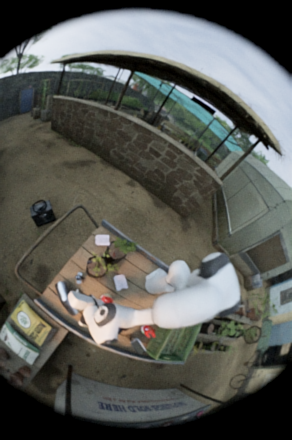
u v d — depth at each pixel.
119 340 0.512
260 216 1.512
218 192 3.828
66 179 1.874
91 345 0.813
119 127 1.855
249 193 2.111
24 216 1.246
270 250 1.624
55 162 1.960
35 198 1.449
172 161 1.902
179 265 0.566
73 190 1.829
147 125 1.634
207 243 2.551
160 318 0.225
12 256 0.925
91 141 2.339
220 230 2.605
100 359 0.718
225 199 3.066
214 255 0.295
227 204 2.891
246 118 0.844
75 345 0.733
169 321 0.210
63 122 2.179
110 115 1.726
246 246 2.055
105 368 0.640
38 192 1.517
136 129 1.767
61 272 0.621
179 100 6.950
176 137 6.794
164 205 2.548
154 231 2.084
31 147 1.871
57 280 0.582
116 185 2.285
